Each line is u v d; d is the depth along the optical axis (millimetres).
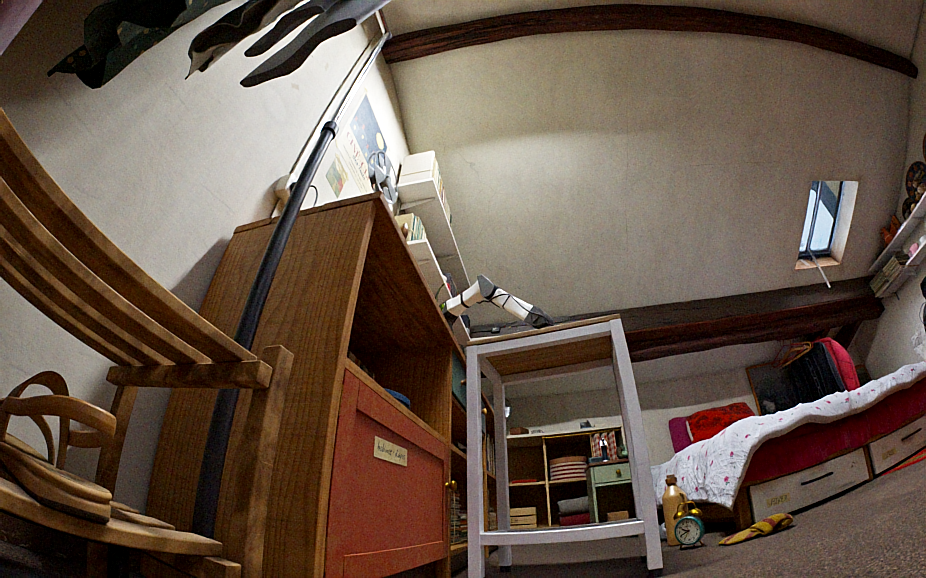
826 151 1896
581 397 3225
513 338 1058
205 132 627
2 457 87
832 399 1045
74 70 238
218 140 670
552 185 2286
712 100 1876
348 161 1347
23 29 143
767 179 2094
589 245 2493
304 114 1034
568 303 2757
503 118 2078
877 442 907
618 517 1915
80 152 336
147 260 492
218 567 182
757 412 2764
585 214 2374
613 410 3099
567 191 2300
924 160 1488
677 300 2681
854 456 922
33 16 150
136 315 226
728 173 2115
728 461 1034
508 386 3261
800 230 2257
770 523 736
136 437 421
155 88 474
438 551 752
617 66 1848
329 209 672
